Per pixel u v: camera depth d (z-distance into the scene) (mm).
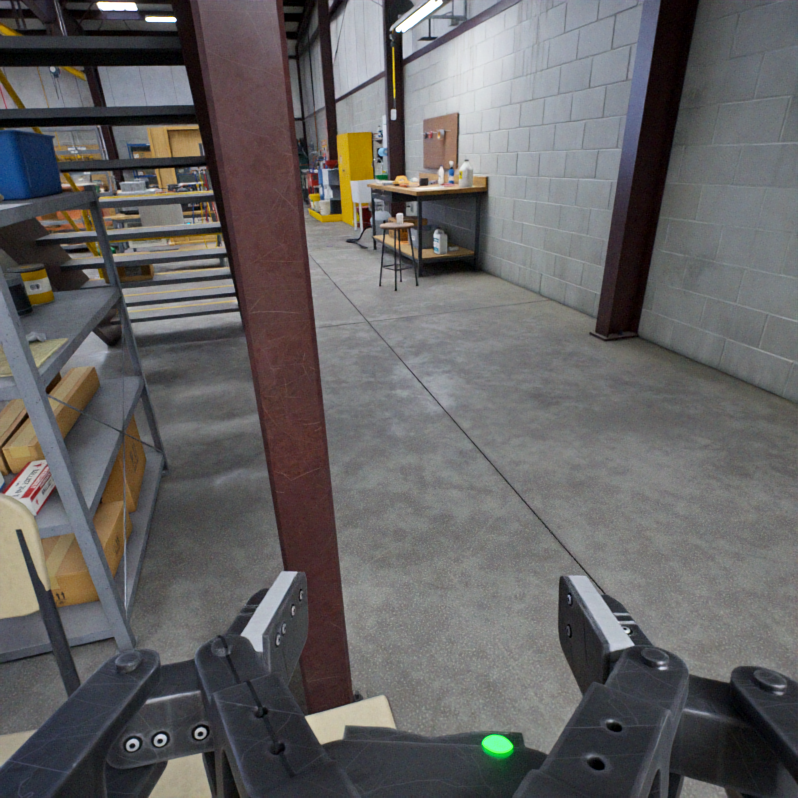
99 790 87
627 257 3483
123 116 2263
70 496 1228
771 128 2573
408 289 5272
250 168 632
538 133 4491
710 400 2730
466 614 1536
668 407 2680
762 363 2801
